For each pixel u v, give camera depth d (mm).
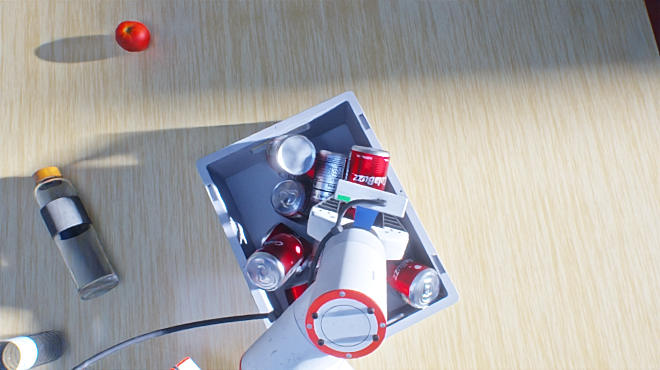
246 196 865
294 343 456
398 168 877
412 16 939
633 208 859
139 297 832
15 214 864
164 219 860
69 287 837
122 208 865
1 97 910
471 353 810
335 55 923
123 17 943
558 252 844
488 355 809
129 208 865
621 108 898
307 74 916
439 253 845
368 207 553
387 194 552
